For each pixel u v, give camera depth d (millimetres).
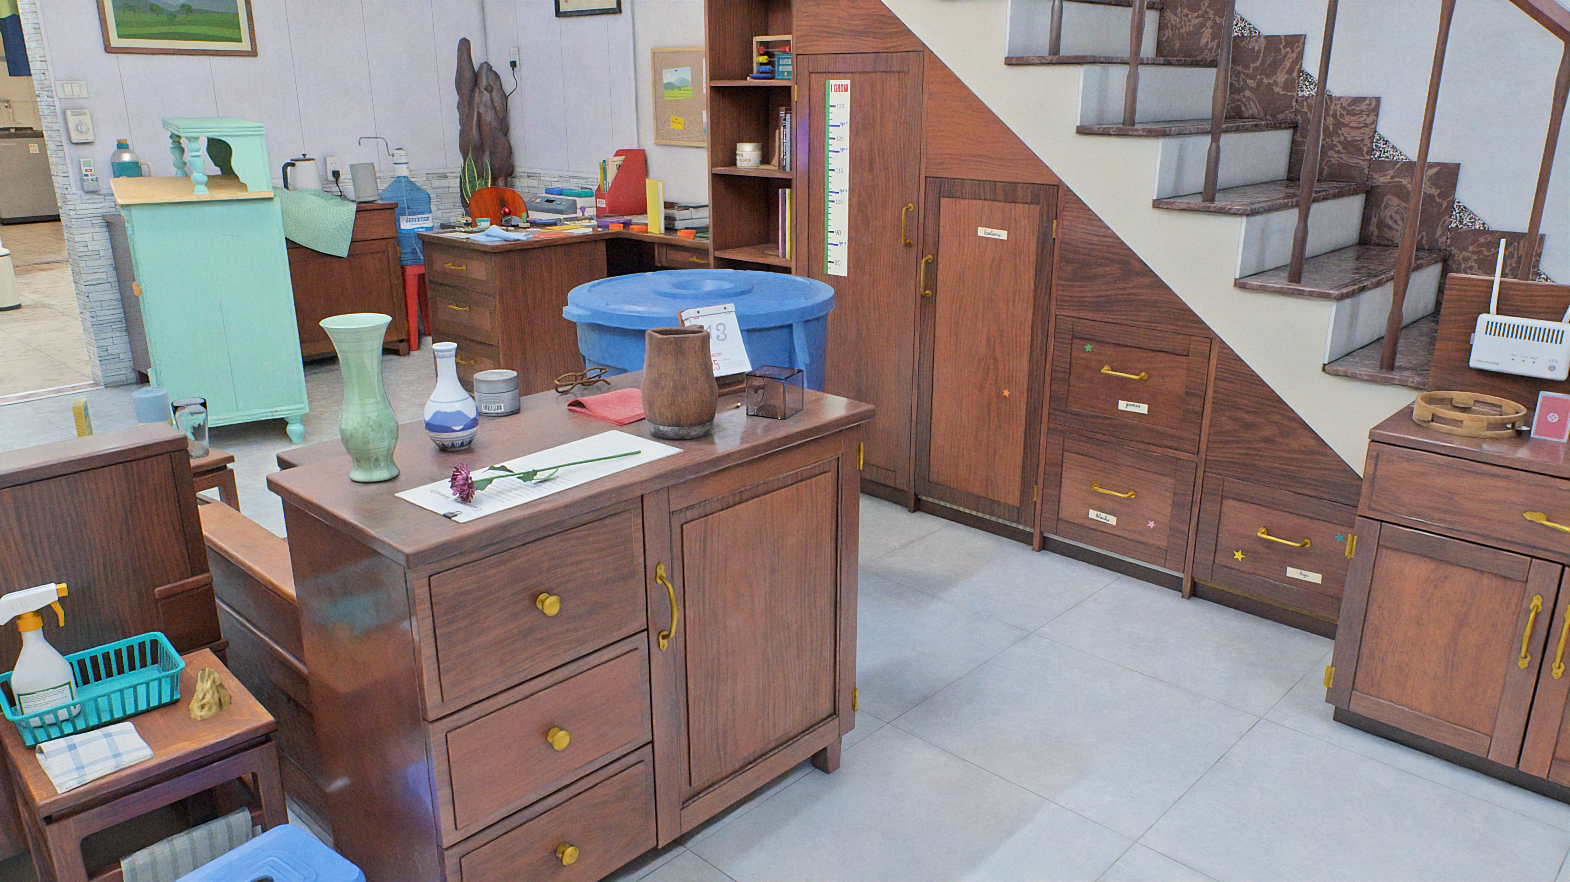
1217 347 2893
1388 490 2282
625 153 5594
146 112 5195
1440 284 3296
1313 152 2655
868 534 3569
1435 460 2208
